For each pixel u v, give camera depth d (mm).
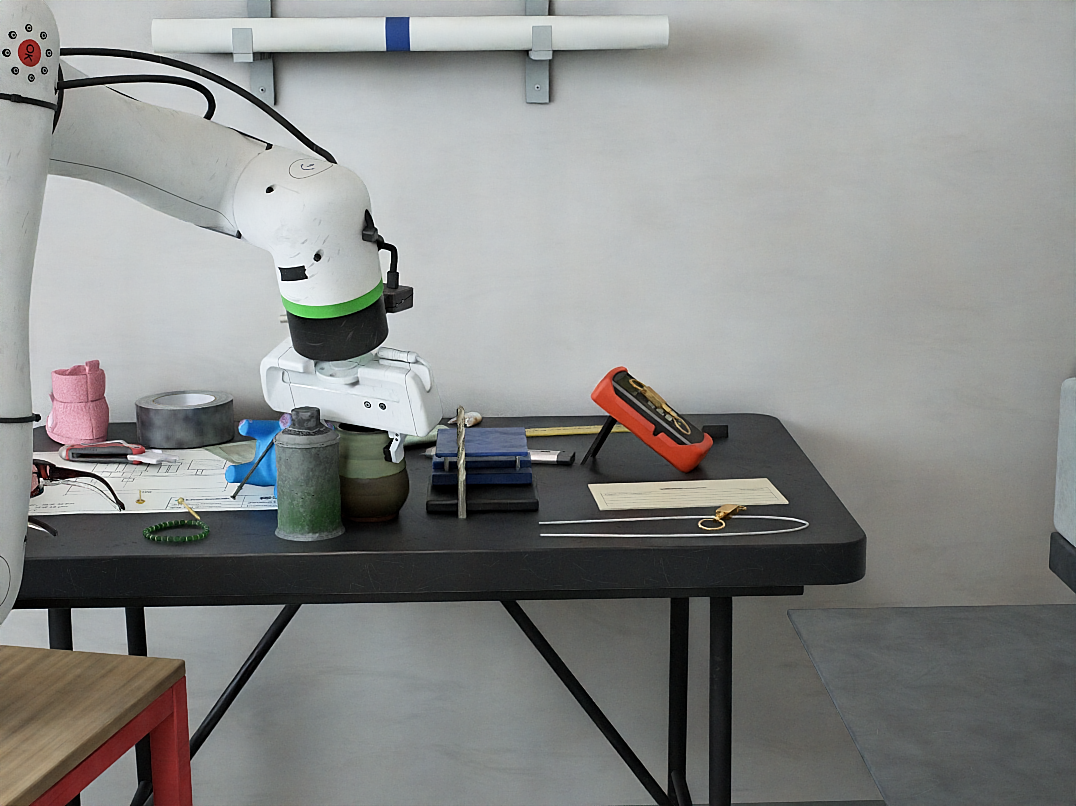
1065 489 1730
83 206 2346
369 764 2524
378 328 1792
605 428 2119
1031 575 2498
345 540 1833
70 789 1517
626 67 2331
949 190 2379
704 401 2429
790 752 2542
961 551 2487
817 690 2523
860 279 2401
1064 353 2432
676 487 2023
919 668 1430
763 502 1957
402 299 1887
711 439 2126
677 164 2360
